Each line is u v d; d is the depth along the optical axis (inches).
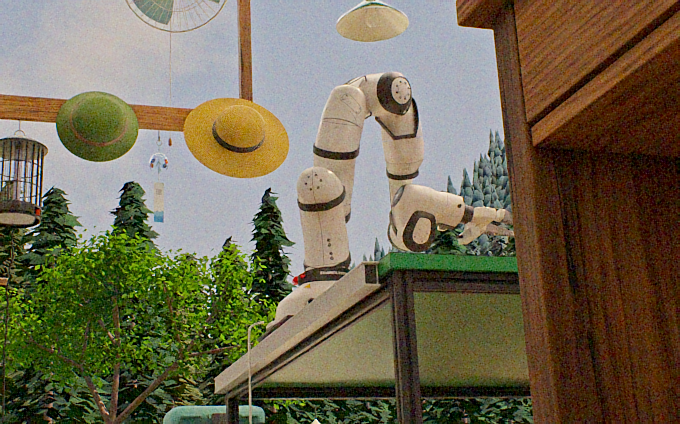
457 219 109.53
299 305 95.79
